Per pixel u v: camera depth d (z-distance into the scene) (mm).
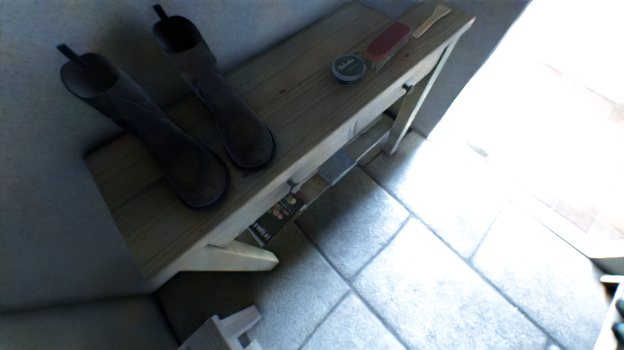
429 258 1186
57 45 361
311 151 491
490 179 1387
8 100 363
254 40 600
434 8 728
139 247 399
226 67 595
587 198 1331
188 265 459
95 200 582
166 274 397
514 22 817
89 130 470
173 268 401
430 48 639
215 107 430
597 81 1672
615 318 980
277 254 1197
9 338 583
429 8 728
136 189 449
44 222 528
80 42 376
